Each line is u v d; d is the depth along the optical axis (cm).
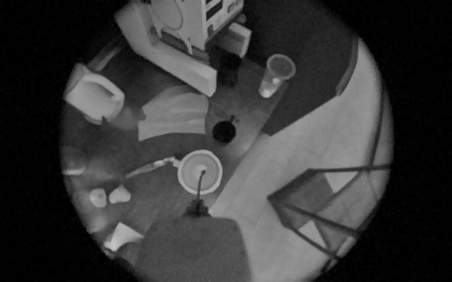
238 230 14.7
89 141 52.0
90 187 48.3
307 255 126.0
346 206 76.5
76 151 46.3
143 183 50.6
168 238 12.5
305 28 43.3
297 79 64.0
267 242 127.0
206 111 56.4
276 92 63.3
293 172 143.9
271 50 58.9
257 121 59.4
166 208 49.4
